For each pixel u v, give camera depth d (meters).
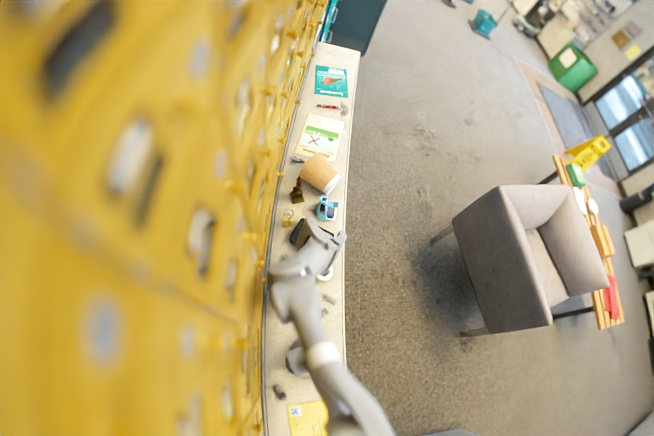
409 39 2.758
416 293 1.660
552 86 4.290
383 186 1.839
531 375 1.814
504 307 1.304
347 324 1.406
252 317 0.444
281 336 0.660
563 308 2.226
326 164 0.818
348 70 1.140
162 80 0.079
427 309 1.653
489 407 1.576
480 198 1.361
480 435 1.472
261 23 0.197
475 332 1.549
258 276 0.518
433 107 2.416
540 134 3.216
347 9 1.776
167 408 0.096
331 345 0.327
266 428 0.529
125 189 0.070
